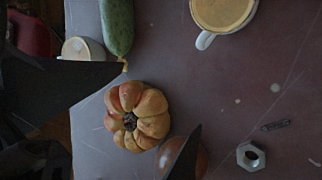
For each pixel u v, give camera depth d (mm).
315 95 228
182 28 288
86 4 364
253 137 265
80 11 373
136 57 331
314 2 216
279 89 243
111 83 364
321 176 236
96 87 154
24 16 845
